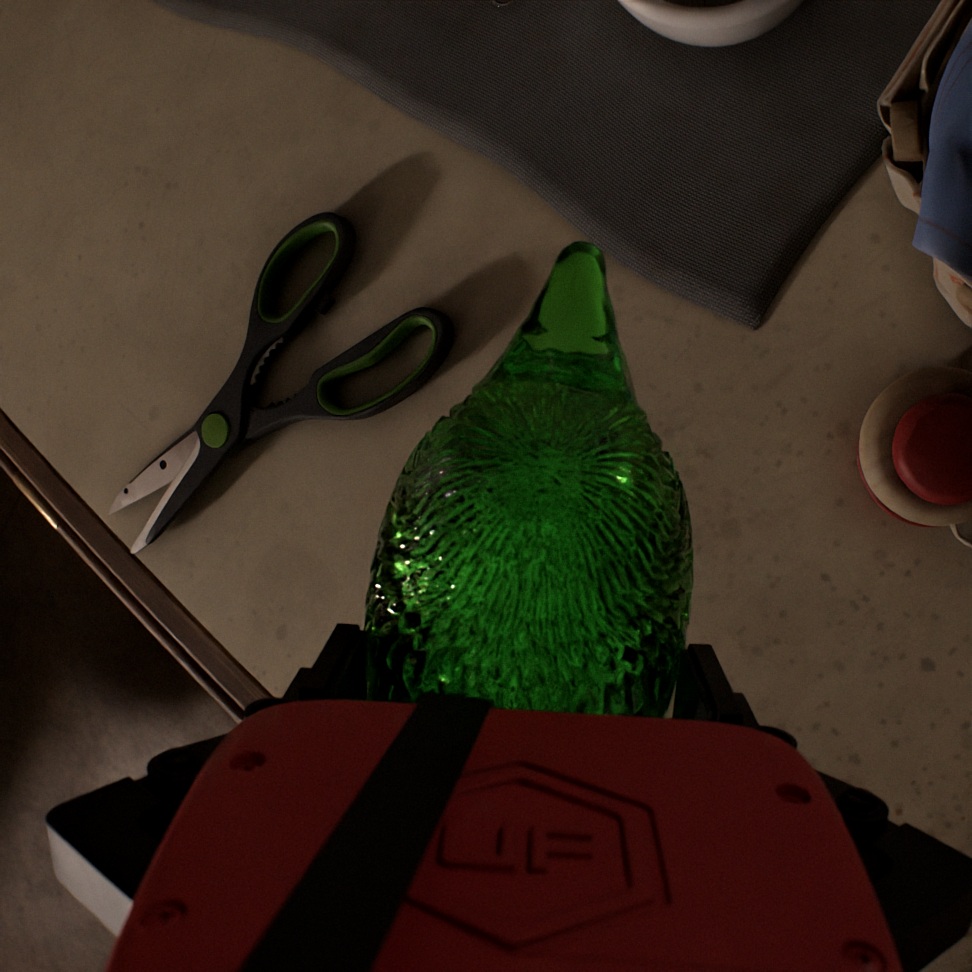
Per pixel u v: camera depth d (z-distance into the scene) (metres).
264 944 0.082
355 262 0.433
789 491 0.370
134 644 1.449
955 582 0.348
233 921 0.096
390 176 0.424
